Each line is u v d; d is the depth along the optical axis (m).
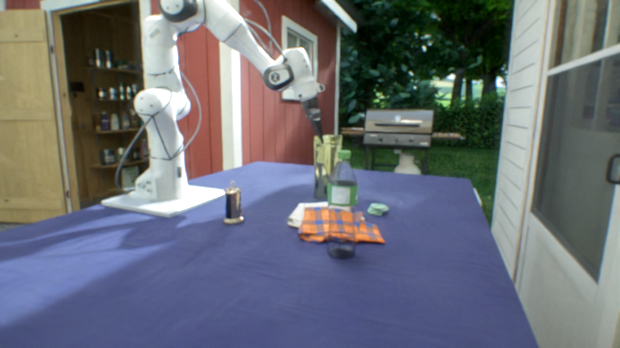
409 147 3.484
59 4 2.644
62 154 2.918
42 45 2.712
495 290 0.602
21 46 2.719
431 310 0.541
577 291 1.010
